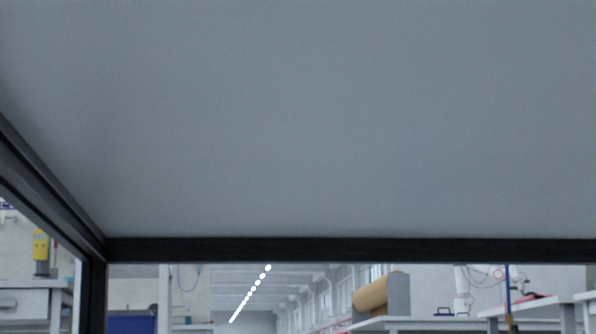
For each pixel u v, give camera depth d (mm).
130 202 1675
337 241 2124
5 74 967
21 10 801
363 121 1154
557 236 2125
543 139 1251
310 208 1753
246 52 904
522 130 1203
